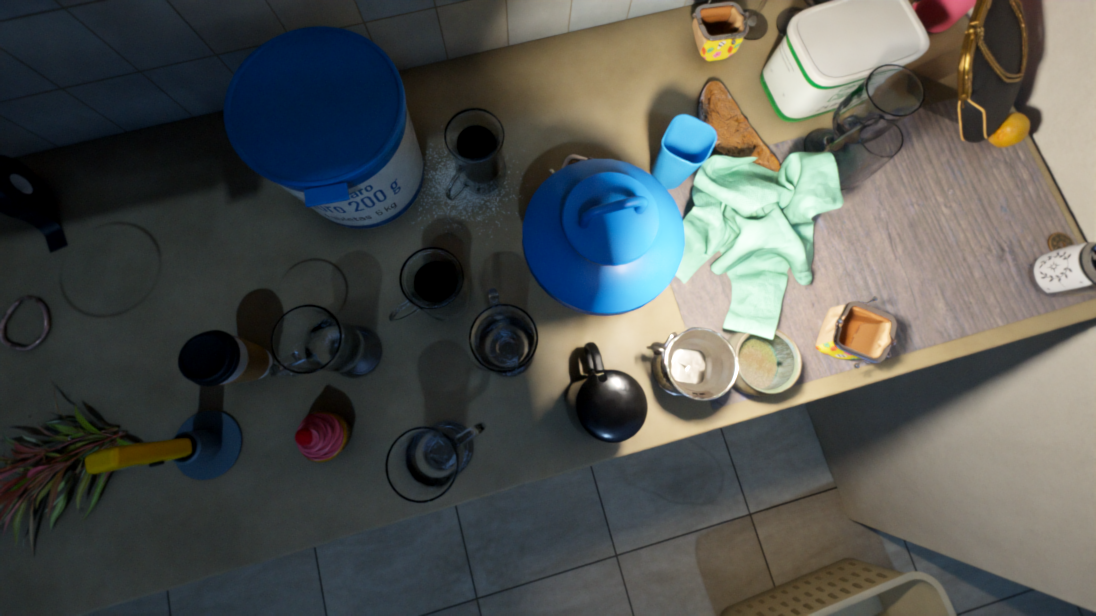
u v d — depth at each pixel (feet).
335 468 1.985
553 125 2.319
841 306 2.019
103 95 2.033
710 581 4.638
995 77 1.999
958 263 2.211
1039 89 2.316
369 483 1.976
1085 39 2.105
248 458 1.986
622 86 2.368
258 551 1.916
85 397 2.023
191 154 2.252
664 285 1.647
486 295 2.144
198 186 2.221
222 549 1.915
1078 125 2.207
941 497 3.553
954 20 2.372
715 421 2.052
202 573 1.896
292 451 1.995
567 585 4.607
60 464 1.876
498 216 2.220
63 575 1.886
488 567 4.625
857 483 4.482
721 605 4.598
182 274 2.136
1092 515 2.580
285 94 1.711
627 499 4.774
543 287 1.668
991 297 2.181
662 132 2.322
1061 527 2.756
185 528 1.928
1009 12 2.026
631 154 2.296
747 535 4.728
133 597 1.876
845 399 4.334
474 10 2.130
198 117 2.291
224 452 1.978
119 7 1.696
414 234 2.195
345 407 2.035
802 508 4.789
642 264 1.579
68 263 2.137
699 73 2.391
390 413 2.033
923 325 2.149
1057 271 2.073
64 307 2.097
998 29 1.977
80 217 2.180
